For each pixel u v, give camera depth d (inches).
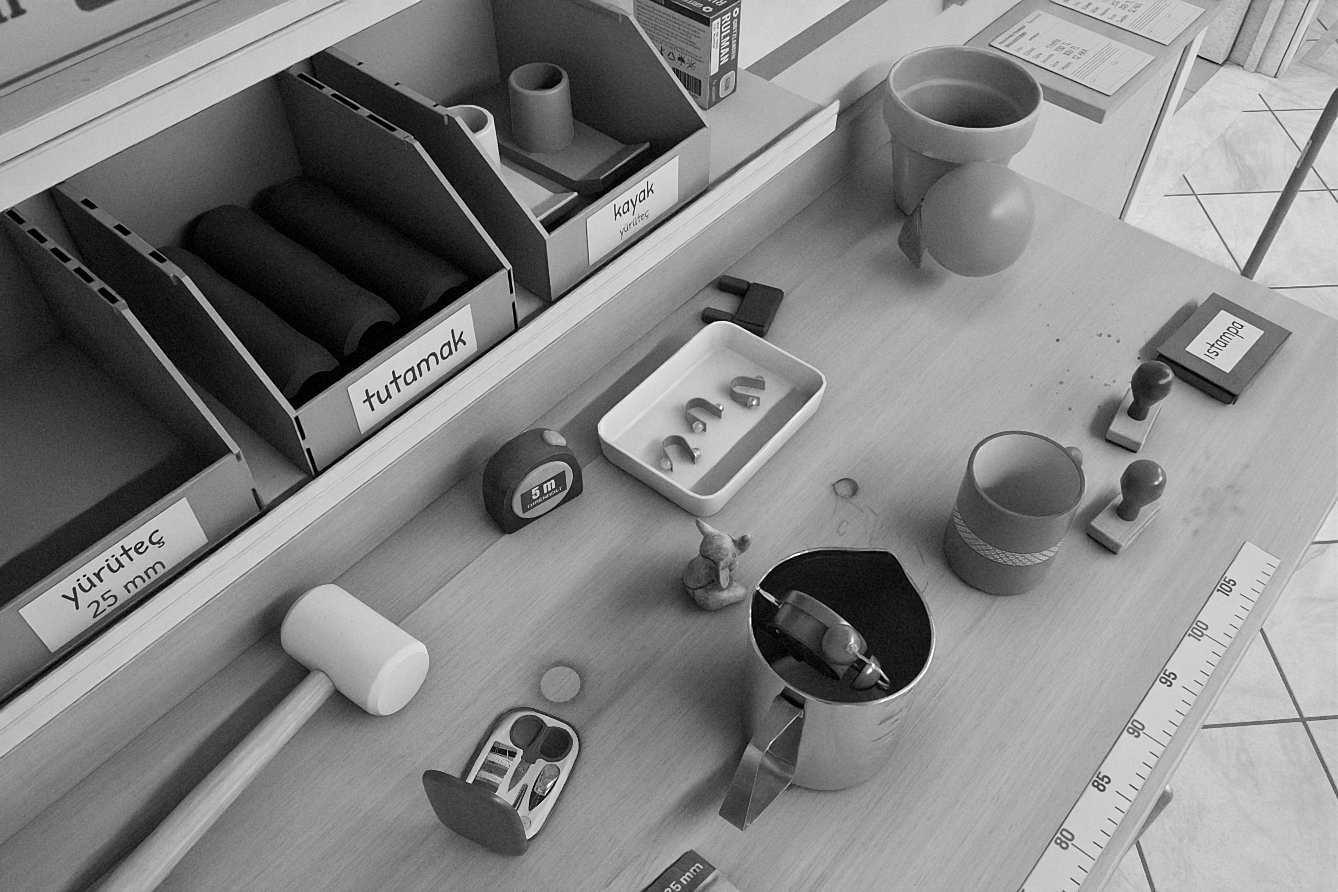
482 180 21.33
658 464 35.39
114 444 19.74
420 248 21.38
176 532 17.58
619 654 31.16
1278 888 60.59
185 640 28.90
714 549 30.48
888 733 26.76
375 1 14.92
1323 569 74.09
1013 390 37.75
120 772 28.78
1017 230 37.26
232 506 18.26
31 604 16.10
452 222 20.88
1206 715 30.22
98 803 28.24
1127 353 38.94
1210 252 94.82
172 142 21.17
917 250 41.32
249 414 19.74
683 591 32.50
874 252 42.26
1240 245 95.47
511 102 24.30
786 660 31.00
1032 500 33.22
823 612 25.38
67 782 28.18
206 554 18.37
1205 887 60.61
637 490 34.87
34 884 26.92
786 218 43.07
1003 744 29.53
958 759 29.25
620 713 30.01
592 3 23.49
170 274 17.87
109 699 27.83
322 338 20.23
